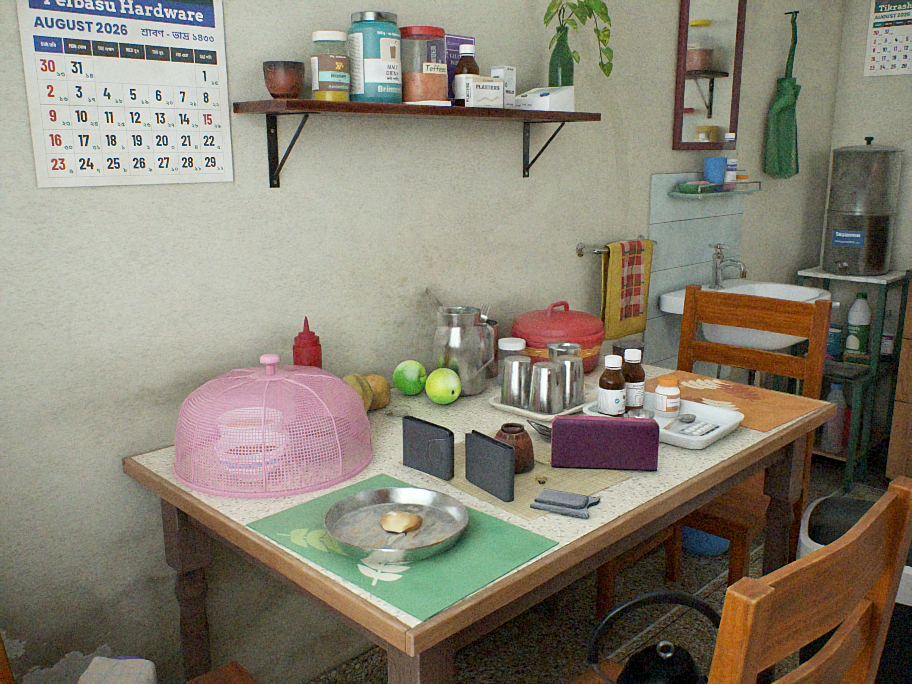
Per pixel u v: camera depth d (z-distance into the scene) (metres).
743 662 0.726
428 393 1.709
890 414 3.363
